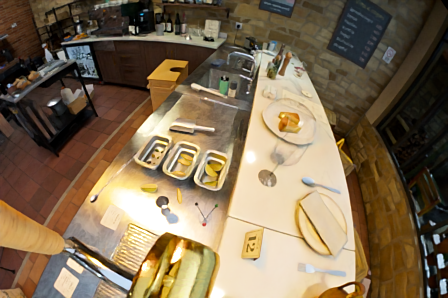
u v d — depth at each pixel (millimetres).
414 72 868
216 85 1401
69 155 1678
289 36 1612
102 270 137
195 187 620
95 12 1549
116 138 1883
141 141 733
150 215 542
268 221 429
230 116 906
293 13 1365
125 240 462
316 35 1454
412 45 786
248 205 454
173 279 118
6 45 1717
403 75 1049
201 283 127
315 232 406
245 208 448
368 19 944
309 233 397
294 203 466
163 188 606
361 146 1889
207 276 133
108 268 140
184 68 1838
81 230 478
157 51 1885
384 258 993
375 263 1085
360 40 1191
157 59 1985
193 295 119
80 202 1374
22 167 1500
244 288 326
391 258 910
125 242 475
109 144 1819
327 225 398
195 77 1153
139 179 619
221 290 322
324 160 589
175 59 1914
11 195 1267
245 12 1567
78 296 353
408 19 603
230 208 447
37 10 1812
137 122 2073
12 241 66
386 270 903
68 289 357
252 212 442
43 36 2429
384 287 827
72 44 1969
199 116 882
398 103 1242
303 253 377
